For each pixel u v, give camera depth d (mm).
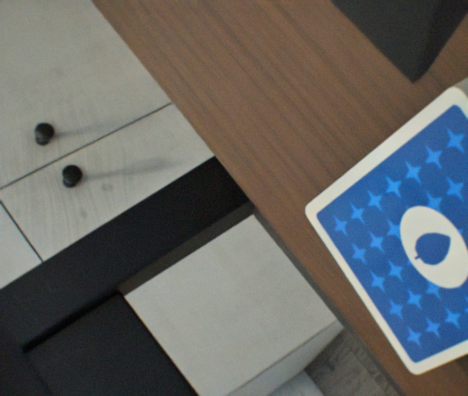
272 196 364
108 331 477
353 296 353
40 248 1505
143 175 1618
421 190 282
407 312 310
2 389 76
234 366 1503
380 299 318
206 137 380
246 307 1556
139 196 1597
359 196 304
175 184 505
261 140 354
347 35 298
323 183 338
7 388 77
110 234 488
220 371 1492
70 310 470
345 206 311
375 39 82
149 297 1518
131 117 1665
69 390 462
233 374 1496
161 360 475
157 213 497
